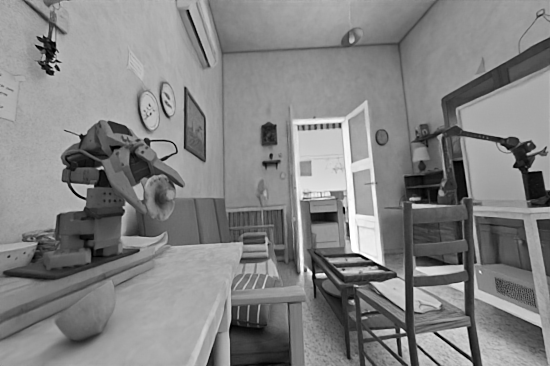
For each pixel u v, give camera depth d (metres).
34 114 0.553
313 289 2.200
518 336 1.354
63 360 0.180
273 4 2.781
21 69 0.525
